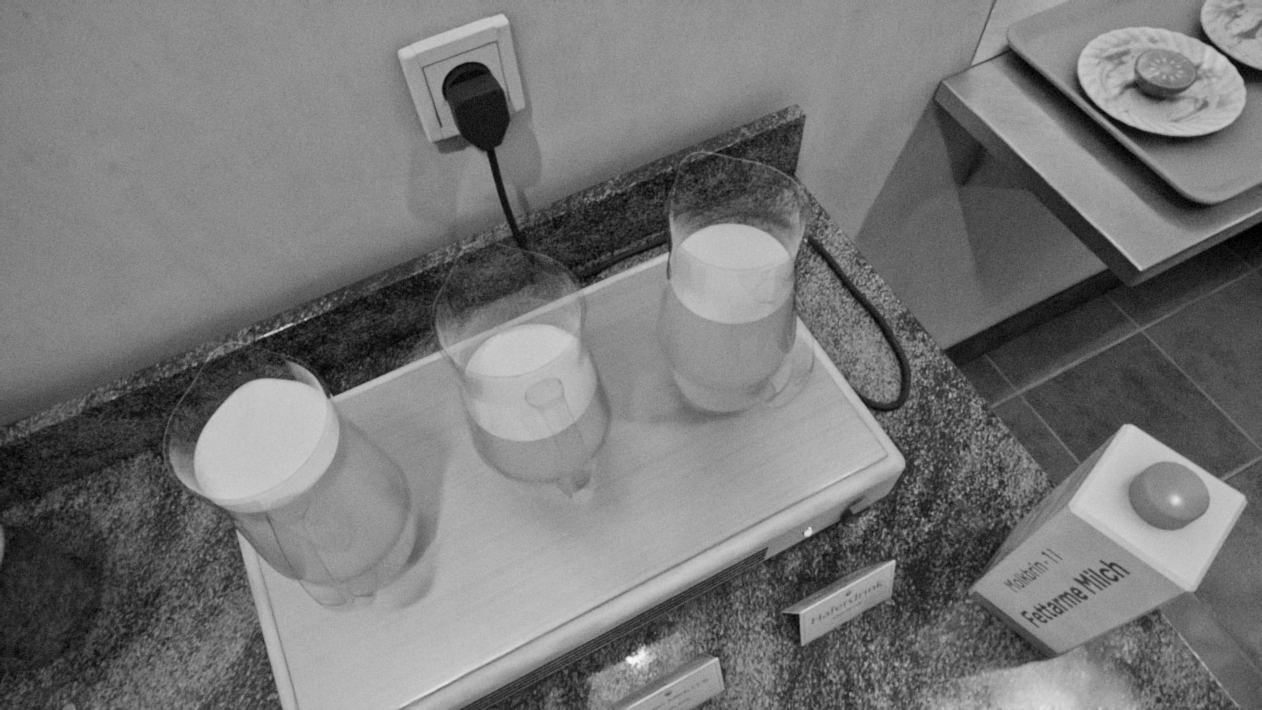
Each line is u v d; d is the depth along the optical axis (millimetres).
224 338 664
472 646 536
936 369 712
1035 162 826
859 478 589
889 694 580
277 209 621
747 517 573
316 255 675
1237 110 821
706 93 741
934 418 689
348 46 546
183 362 653
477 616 546
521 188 726
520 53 614
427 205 689
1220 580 1486
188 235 602
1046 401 1685
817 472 588
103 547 660
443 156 656
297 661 536
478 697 538
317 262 682
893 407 689
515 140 679
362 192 647
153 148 537
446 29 570
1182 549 437
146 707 596
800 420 610
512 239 712
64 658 616
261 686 600
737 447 601
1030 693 576
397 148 629
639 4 630
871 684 584
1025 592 548
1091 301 1805
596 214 738
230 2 489
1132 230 777
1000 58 906
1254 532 1528
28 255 555
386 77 577
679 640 605
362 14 533
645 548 565
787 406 616
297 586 561
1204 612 1459
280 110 559
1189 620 1453
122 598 638
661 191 756
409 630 543
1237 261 1844
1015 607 571
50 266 569
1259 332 1748
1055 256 1511
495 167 643
